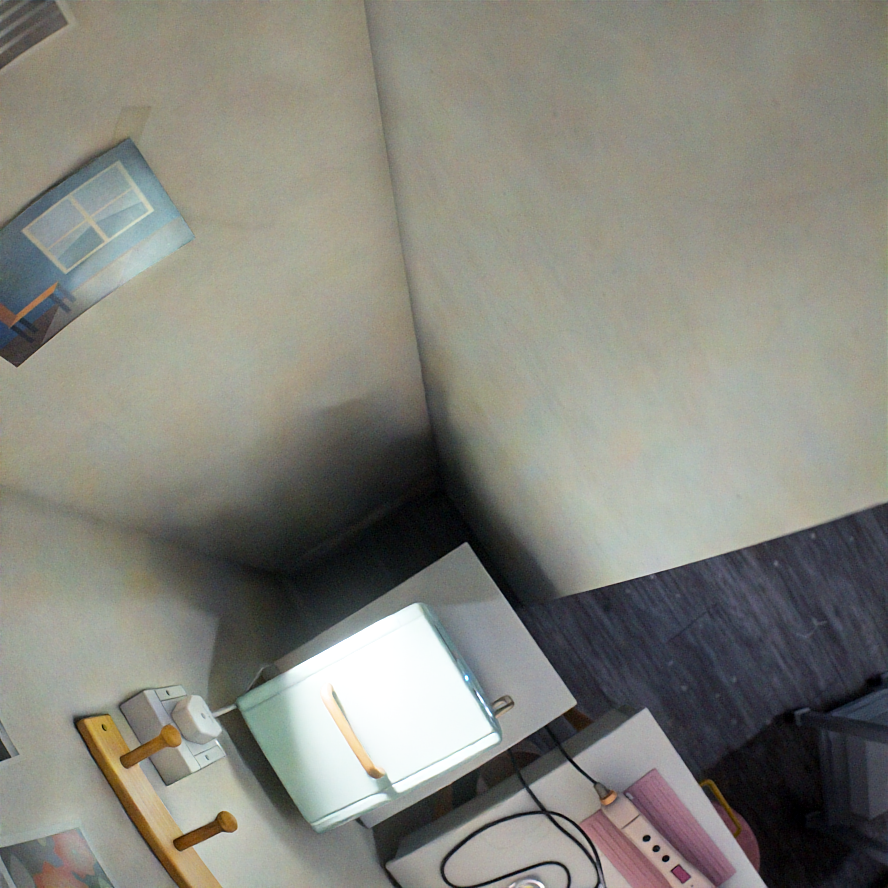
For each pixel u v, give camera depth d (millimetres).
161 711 518
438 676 678
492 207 368
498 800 882
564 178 276
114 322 455
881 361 166
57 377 460
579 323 363
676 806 817
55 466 562
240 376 655
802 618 1603
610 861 802
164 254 421
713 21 139
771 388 231
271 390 726
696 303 246
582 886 795
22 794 309
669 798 821
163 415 623
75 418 523
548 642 1606
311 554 1523
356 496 1348
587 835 773
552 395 483
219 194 410
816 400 209
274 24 302
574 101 227
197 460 760
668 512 405
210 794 557
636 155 218
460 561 960
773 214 174
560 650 1601
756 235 188
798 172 153
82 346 451
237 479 890
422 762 656
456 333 631
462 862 809
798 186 157
